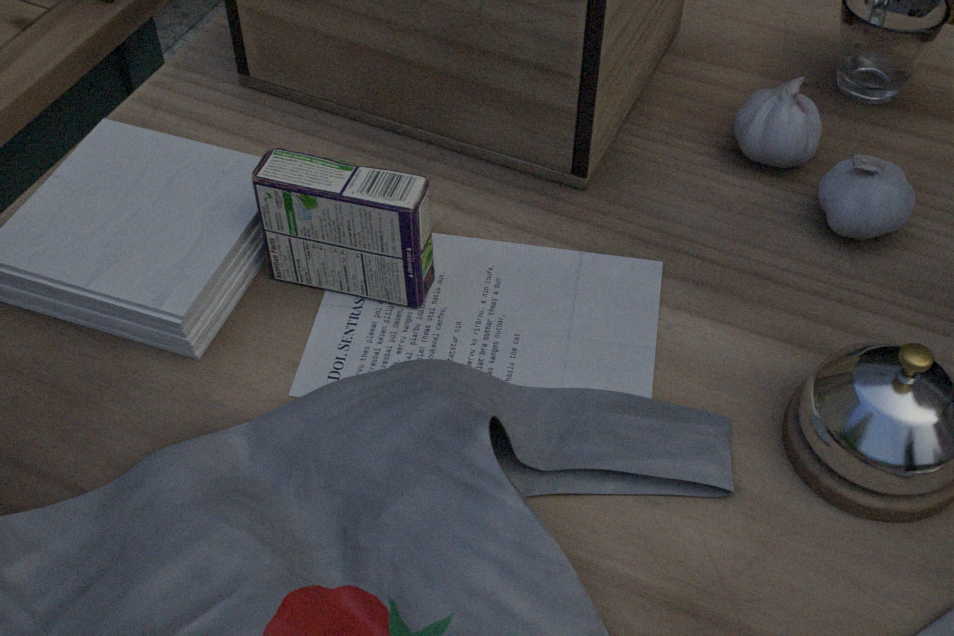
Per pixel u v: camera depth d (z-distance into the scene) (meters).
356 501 0.487
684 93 0.708
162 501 0.486
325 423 0.511
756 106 0.640
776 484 0.513
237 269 0.581
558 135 0.625
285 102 0.700
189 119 0.689
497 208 0.636
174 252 0.567
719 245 0.617
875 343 0.514
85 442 0.527
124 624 0.447
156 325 0.550
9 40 0.830
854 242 0.619
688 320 0.580
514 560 0.457
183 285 0.552
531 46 0.589
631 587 0.478
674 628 0.466
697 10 0.771
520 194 0.644
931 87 0.714
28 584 0.473
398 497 0.479
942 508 0.502
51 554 0.483
